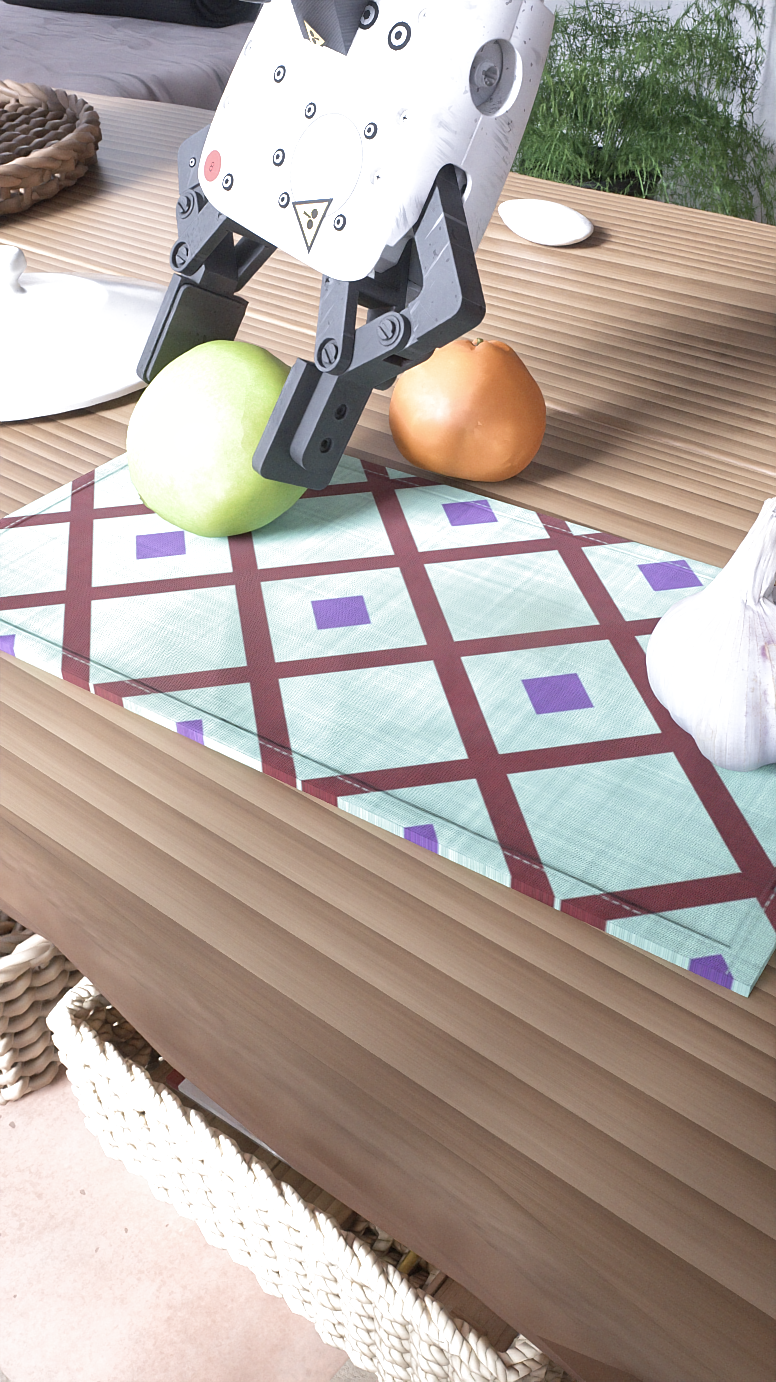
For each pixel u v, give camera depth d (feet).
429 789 1.106
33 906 1.056
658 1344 0.728
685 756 1.138
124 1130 2.630
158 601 1.362
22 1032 2.804
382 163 1.182
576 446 1.688
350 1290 2.169
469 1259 0.806
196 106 5.885
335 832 1.081
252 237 1.414
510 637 1.297
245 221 1.327
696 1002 0.927
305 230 1.250
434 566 1.414
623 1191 0.804
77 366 1.808
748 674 1.036
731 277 2.252
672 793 1.097
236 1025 0.923
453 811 1.082
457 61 1.151
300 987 0.944
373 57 1.182
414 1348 2.136
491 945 0.975
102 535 1.482
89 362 1.818
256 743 1.161
